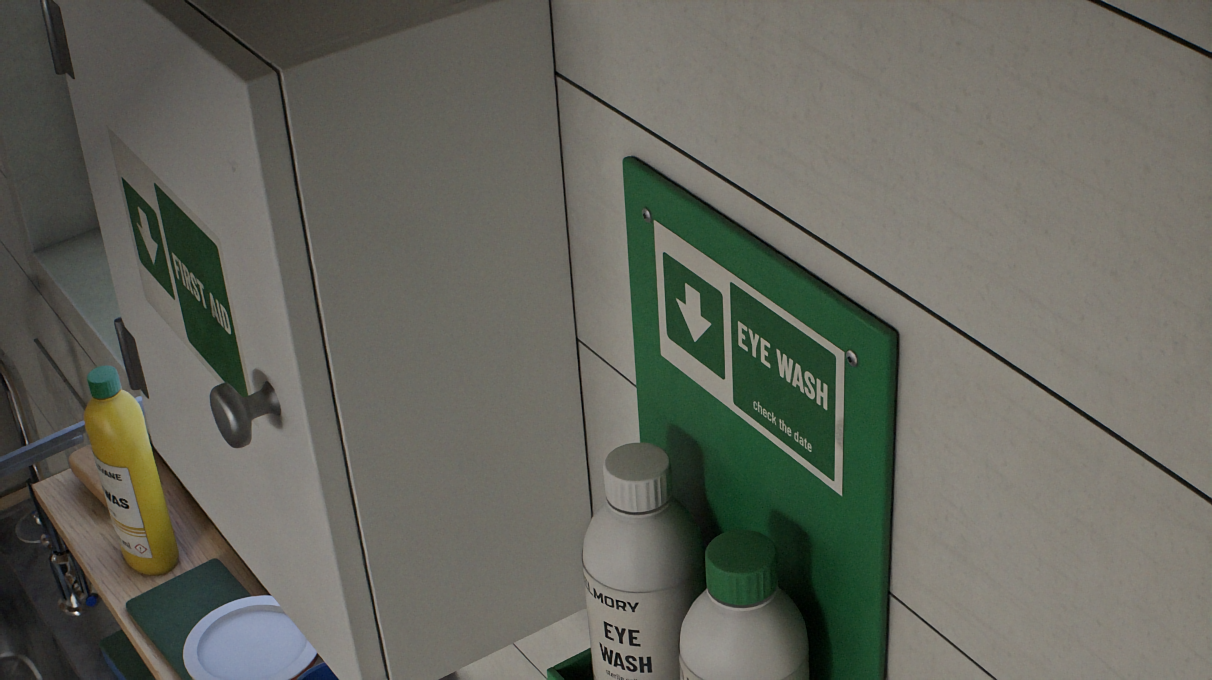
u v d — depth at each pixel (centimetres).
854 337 70.3
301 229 78.1
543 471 95.0
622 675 87.7
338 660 96.6
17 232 204.2
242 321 86.0
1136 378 59.1
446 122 79.7
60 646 206.7
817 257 71.2
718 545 78.3
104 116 92.9
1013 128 58.7
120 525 166.3
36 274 200.5
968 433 68.0
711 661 79.1
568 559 99.6
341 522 88.4
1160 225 55.2
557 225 86.8
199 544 173.1
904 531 74.4
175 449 109.1
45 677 224.7
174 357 100.1
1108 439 61.5
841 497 76.1
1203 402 57.0
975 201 61.9
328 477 86.4
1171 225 54.8
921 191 64.1
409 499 90.3
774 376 76.3
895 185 65.2
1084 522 64.5
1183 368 57.1
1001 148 59.6
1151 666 64.8
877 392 70.6
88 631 208.3
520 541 96.6
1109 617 65.6
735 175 73.5
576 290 89.5
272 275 79.2
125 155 92.1
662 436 87.0
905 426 71.2
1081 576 66.0
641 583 83.8
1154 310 57.0
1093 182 56.8
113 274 105.0
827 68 65.4
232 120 75.4
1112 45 53.4
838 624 80.8
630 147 79.4
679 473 87.2
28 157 191.4
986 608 71.9
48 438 166.6
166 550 168.2
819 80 66.1
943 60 60.0
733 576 77.0
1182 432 58.4
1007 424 65.8
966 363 66.3
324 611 94.8
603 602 85.2
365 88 76.2
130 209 95.5
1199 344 56.0
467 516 93.4
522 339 89.3
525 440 93.0
